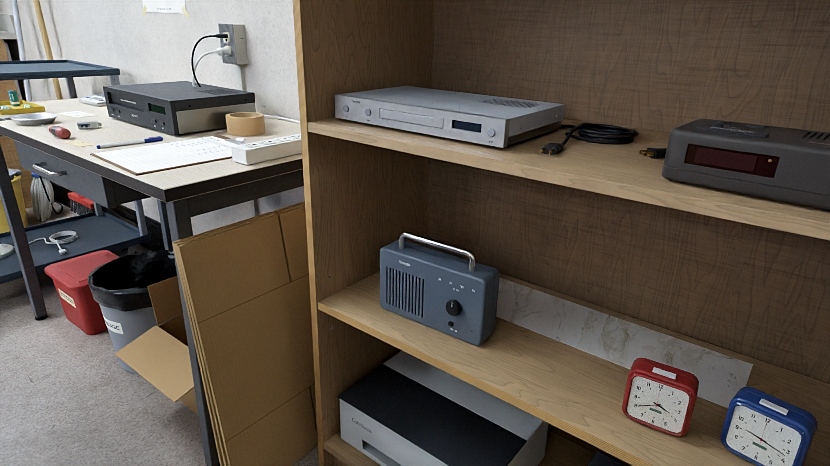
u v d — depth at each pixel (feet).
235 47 5.358
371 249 4.016
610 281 3.632
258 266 3.923
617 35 3.176
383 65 3.624
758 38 2.771
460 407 3.897
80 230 7.869
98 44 7.434
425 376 4.220
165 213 7.149
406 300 3.443
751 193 1.972
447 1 3.815
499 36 3.640
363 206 3.820
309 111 3.214
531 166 2.363
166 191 3.215
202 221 7.048
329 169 3.463
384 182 3.941
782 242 2.953
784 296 3.021
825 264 2.864
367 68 3.511
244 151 3.694
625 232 3.472
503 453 3.501
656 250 3.382
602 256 3.617
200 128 4.665
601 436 2.558
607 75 3.272
